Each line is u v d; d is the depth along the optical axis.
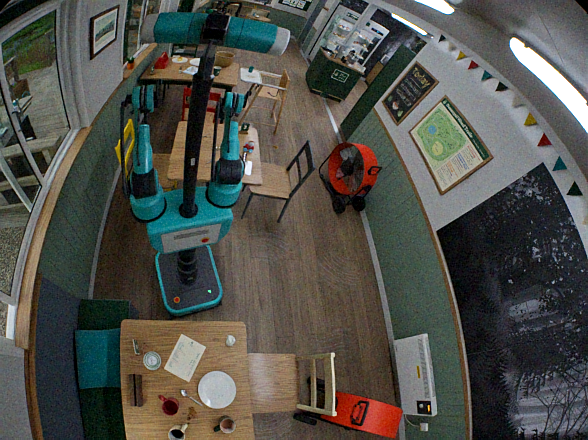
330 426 2.066
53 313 0.923
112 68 1.036
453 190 1.815
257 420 1.856
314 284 2.490
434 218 2.053
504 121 1.171
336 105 4.089
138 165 0.706
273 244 2.456
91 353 1.085
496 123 1.249
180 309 1.694
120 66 1.147
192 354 1.178
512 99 1.017
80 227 1.325
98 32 0.566
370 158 2.438
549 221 1.008
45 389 0.728
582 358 0.727
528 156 1.069
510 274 1.355
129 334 1.077
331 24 3.600
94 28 0.500
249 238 2.374
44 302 0.840
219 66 2.084
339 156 2.721
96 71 0.841
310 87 3.822
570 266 0.875
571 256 0.863
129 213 1.962
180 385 1.104
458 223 1.794
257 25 0.344
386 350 2.584
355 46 4.308
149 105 0.644
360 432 2.152
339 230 2.867
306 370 2.167
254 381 1.536
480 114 1.365
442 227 1.962
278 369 1.623
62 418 0.806
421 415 1.966
